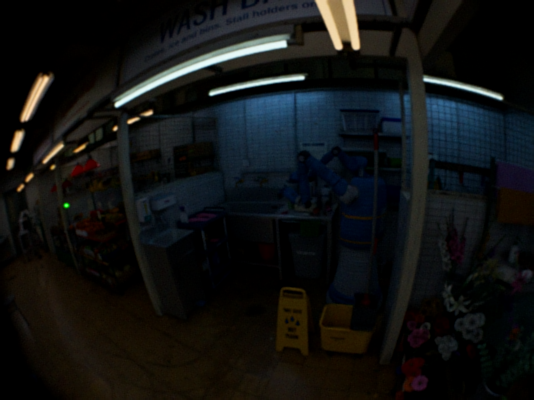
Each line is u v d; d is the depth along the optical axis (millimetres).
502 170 1120
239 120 2996
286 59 1096
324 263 3081
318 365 1701
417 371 968
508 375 437
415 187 1157
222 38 753
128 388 1254
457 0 289
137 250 1981
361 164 1943
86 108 1602
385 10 786
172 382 1442
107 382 1227
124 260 3538
